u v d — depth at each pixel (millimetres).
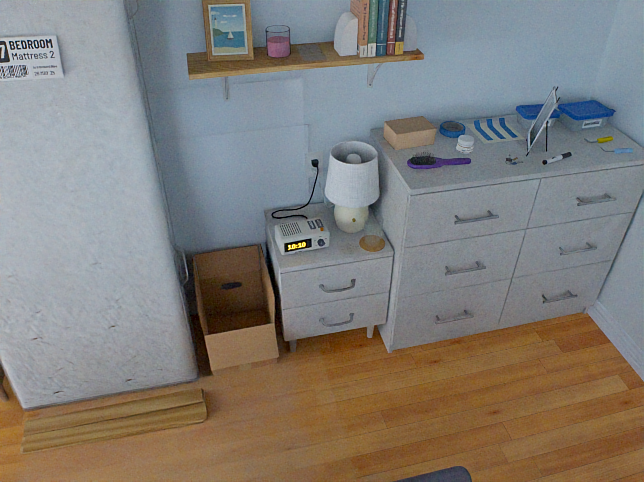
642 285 2174
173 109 1917
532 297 2314
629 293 2255
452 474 977
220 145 2048
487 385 2209
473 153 1991
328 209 2260
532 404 2134
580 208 2046
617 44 2110
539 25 2049
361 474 1908
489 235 2016
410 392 2184
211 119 1975
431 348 2366
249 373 2259
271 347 2131
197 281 2248
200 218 2227
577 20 2073
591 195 2017
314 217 2215
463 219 1935
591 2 2039
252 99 1966
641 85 2024
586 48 2160
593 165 1930
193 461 1944
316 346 2375
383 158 2027
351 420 2083
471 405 2134
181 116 1939
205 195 2166
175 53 1800
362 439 2018
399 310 2155
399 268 2038
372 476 1902
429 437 2023
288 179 2212
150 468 1920
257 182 2185
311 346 2375
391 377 2244
